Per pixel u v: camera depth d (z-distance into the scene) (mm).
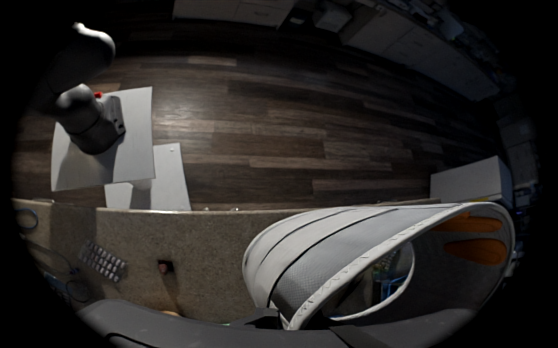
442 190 1927
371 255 105
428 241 299
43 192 994
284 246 190
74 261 362
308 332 82
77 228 394
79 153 498
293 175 1636
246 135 1608
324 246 151
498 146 3575
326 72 2073
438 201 799
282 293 137
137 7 1625
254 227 545
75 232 388
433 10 1792
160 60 1551
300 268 143
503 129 3613
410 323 77
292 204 1573
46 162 1050
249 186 1513
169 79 1534
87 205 1117
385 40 2130
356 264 105
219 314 446
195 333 72
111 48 264
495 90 2812
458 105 3093
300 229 219
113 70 1392
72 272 322
